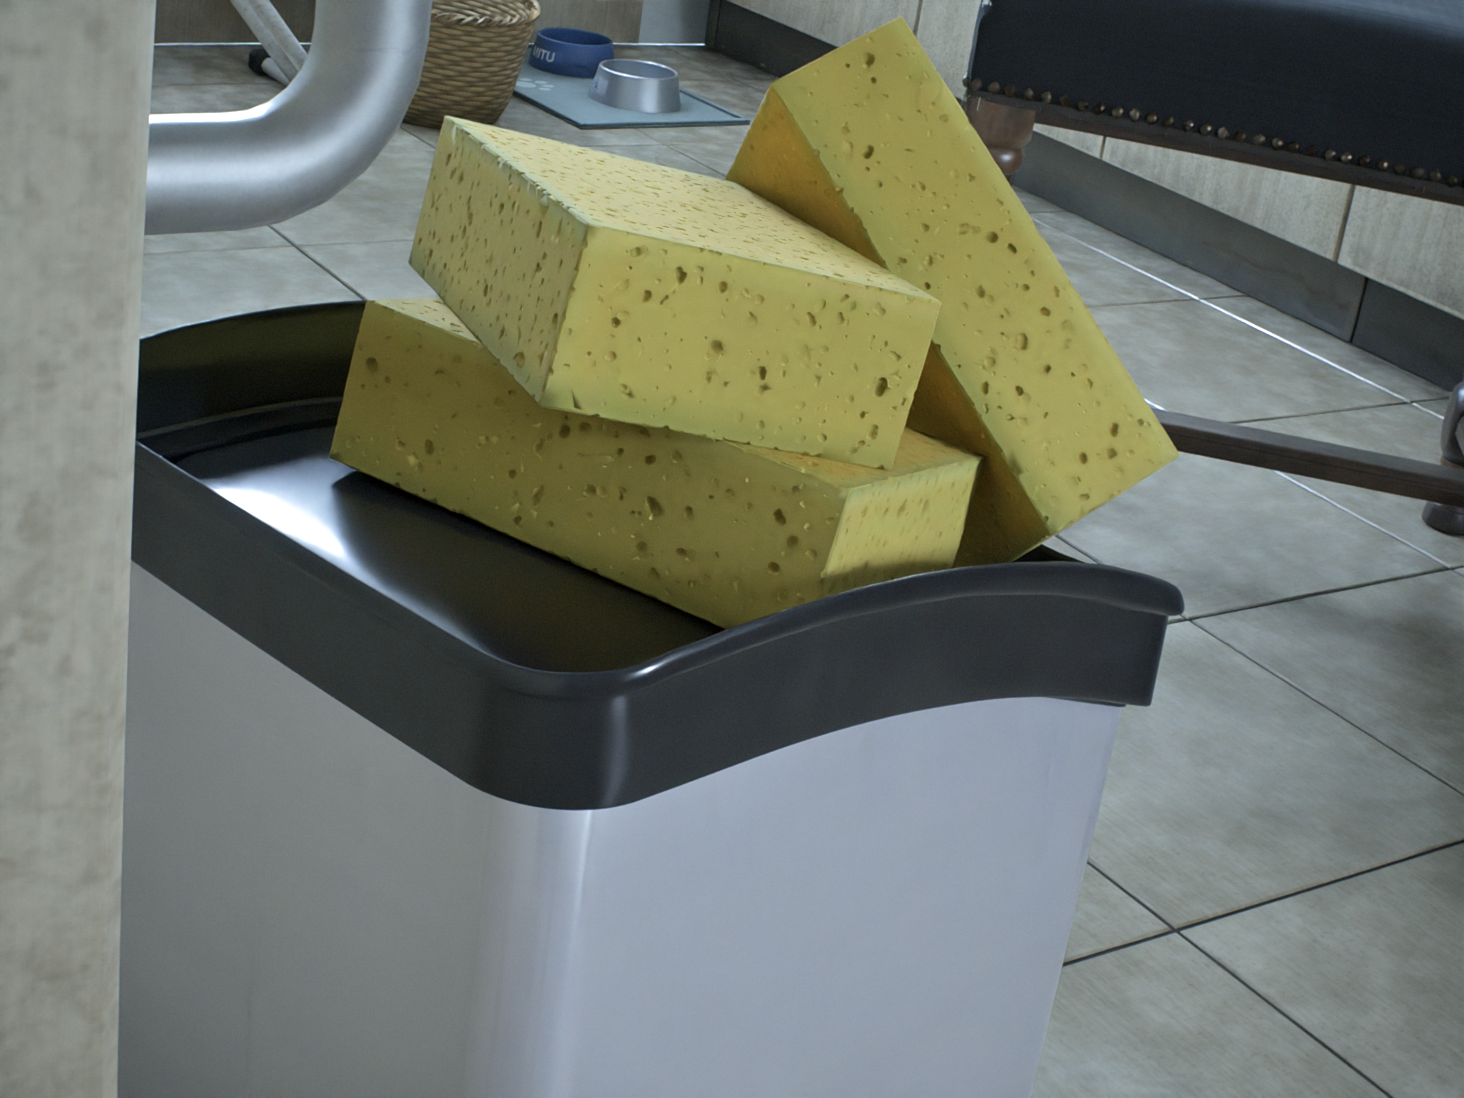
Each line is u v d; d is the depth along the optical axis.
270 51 2.875
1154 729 1.605
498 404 0.669
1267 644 1.768
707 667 0.572
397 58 0.189
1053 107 1.572
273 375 0.746
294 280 2.239
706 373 0.626
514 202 0.660
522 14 2.831
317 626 0.596
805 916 0.667
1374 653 1.782
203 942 0.687
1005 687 0.687
